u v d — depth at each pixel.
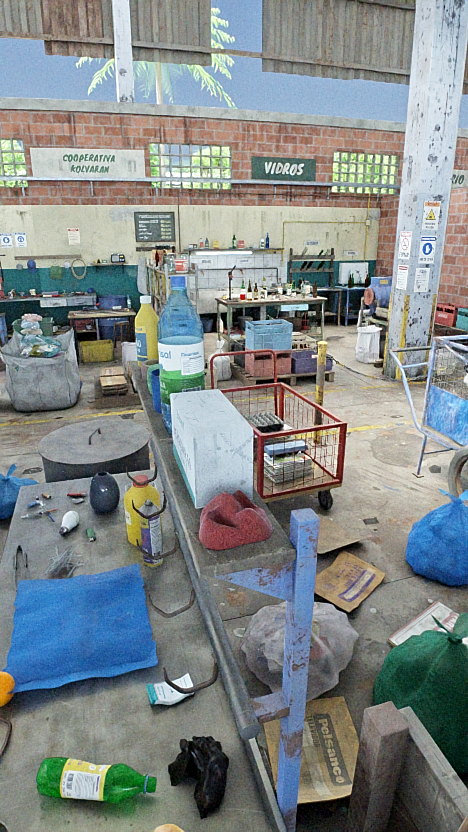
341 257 10.354
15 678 1.102
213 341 8.801
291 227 9.819
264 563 0.604
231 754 0.970
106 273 9.101
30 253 8.606
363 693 1.988
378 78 9.602
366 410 5.280
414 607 2.460
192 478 0.703
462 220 7.992
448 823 0.858
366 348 7.147
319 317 8.410
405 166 5.658
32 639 1.211
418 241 5.717
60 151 8.195
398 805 1.032
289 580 0.641
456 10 4.913
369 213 10.191
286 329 6.154
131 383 6.215
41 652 1.159
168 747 0.984
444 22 4.923
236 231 9.531
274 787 1.635
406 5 9.149
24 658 1.148
